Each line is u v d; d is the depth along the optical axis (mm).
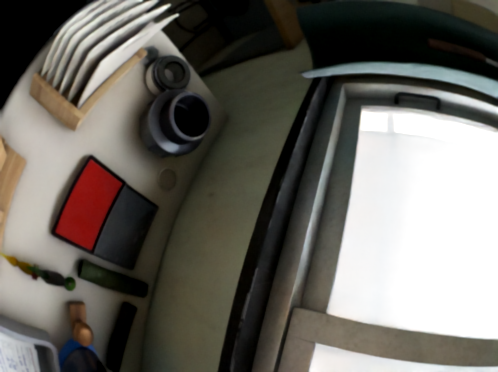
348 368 215
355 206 308
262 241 222
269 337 236
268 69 422
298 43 458
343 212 302
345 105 377
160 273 288
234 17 634
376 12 142
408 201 284
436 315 228
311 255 296
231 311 208
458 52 129
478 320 203
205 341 227
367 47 224
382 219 289
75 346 123
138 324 249
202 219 289
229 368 189
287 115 309
